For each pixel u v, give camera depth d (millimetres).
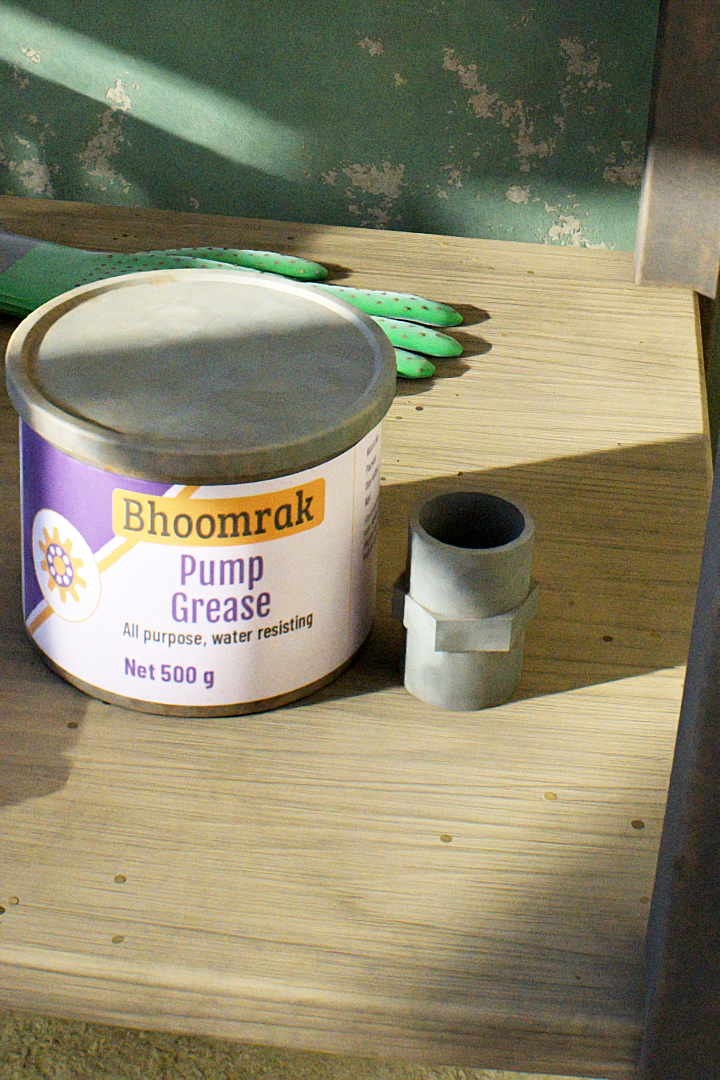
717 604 455
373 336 658
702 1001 498
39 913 533
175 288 685
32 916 531
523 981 522
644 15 966
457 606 619
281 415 609
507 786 599
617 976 525
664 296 929
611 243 1009
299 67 989
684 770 481
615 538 735
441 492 645
